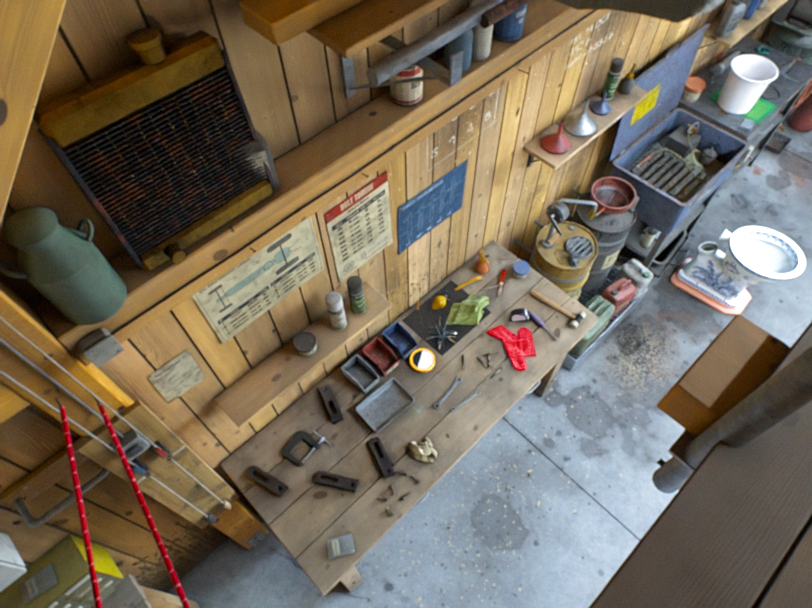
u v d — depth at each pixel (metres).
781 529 0.779
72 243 1.206
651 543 0.770
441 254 2.882
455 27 1.369
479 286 3.073
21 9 0.901
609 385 3.691
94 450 1.629
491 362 2.827
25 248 1.147
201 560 3.140
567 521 3.244
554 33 2.055
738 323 0.981
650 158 3.774
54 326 1.347
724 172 3.589
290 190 1.577
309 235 1.985
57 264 1.187
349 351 2.817
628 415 3.581
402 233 2.449
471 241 3.050
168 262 1.445
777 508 0.794
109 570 2.167
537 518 3.253
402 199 2.284
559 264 3.249
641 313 3.982
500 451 3.463
